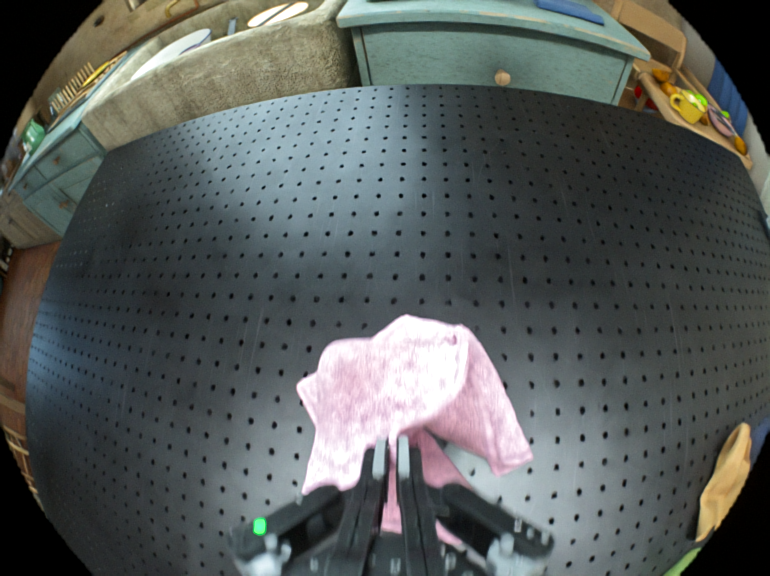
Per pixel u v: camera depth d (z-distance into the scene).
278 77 0.585
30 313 1.482
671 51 0.620
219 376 0.294
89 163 0.781
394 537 0.099
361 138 0.397
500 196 0.336
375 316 0.300
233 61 0.533
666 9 0.414
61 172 0.815
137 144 0.508
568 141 0.363
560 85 0.537
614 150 0.351
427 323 0.284
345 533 0.096
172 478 0.254
